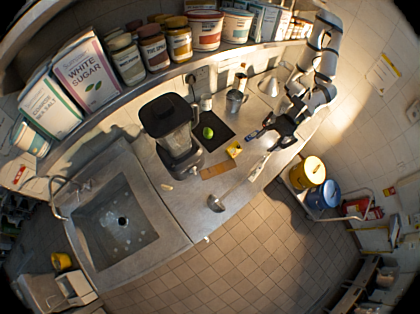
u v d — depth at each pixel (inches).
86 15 6.68
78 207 24.75
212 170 29.36
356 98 27.67
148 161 29.88
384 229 26.10
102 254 25.31
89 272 17.90
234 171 29.56
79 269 38.59
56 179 20.08
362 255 41.55
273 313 35.82
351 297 20.78
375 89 19.39
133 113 26.41
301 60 17.84
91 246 23.64
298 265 47.18
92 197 26.89
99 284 17.04
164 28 11.14
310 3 16.92
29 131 5.82
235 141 30.56
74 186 24.65
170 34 10.29
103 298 34.12
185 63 13.92
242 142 32.38
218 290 43.81
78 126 10.38
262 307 38.42
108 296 35.63
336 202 40.95
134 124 28.92
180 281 45.20
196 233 24.40
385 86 15.35
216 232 55.23
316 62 16.18
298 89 22.98
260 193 62.38
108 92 10.66
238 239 54.03
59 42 6.60
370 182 33.39
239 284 45.04
